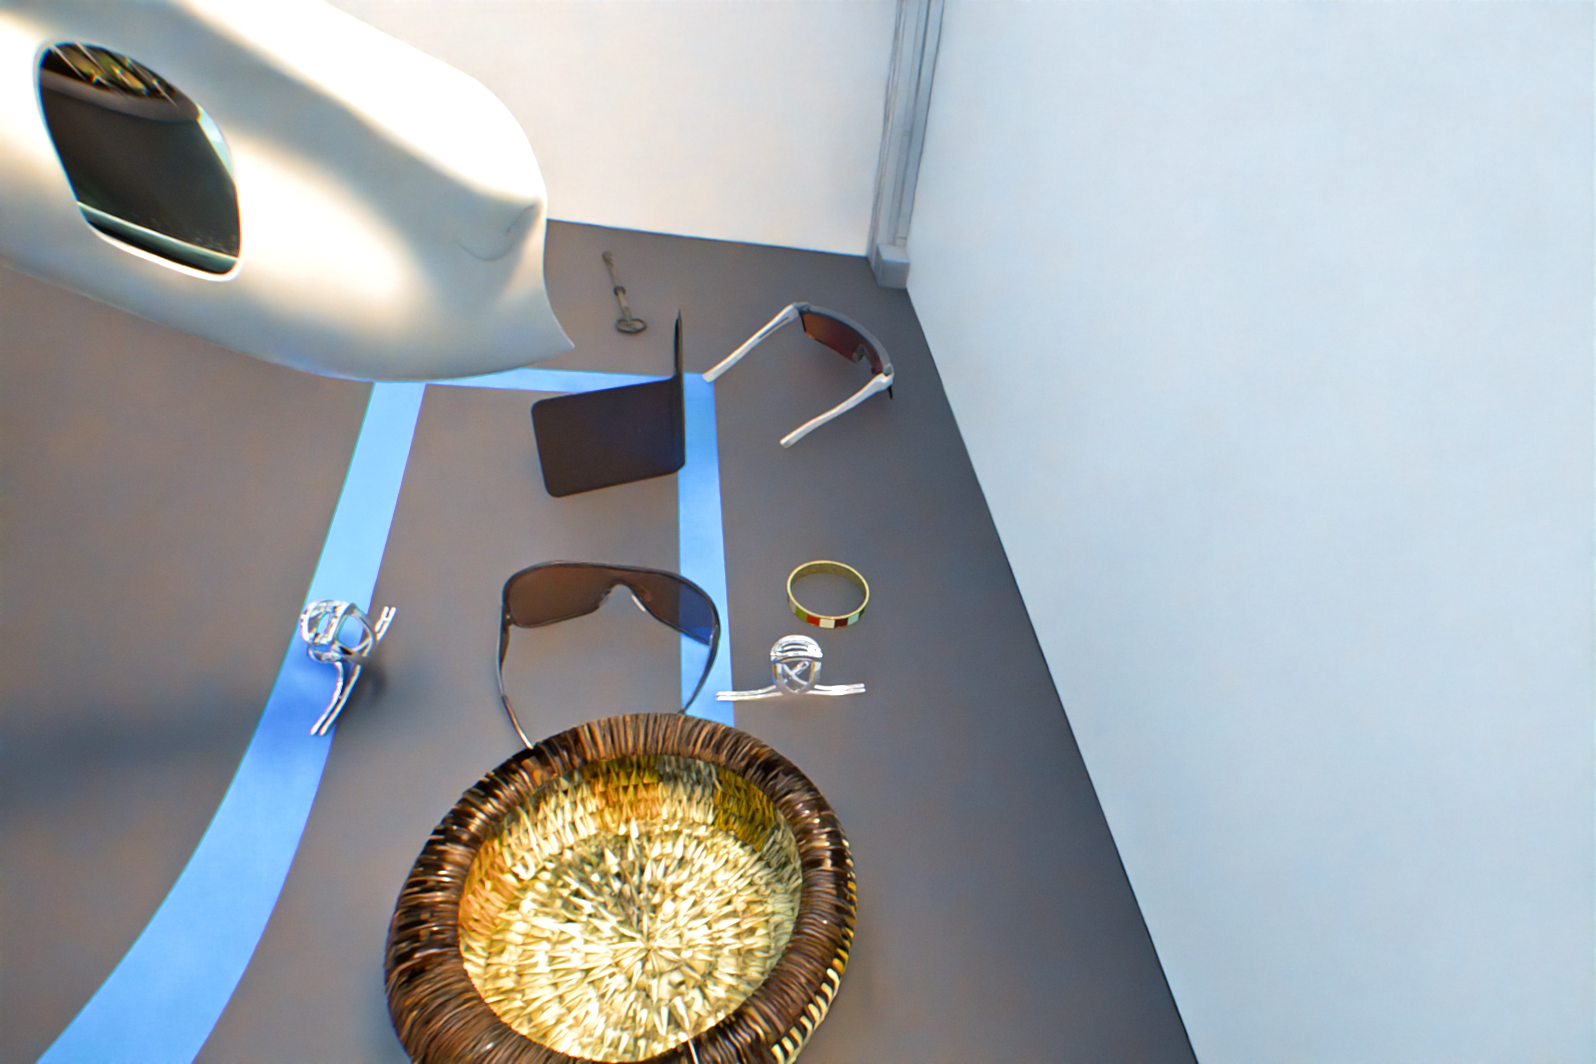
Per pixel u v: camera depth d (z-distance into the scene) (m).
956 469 0.839
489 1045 0.348
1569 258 0.280
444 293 0.219
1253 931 0.452
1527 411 0.291
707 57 0.885
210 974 0.432
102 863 0.457
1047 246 0.656
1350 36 0.365
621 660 0.600
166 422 0.645
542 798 0.463
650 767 0.494
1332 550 0.383
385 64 0.187
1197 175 0.465
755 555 0.698
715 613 0.588
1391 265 0.343
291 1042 0.418
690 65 0.887
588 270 0.916
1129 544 0.557
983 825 0.582
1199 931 0.502
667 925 0.476
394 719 0.532
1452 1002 0.332
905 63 0.893
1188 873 0.510
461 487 0.671
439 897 0.381
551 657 0.589
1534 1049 0.302
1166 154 0.493
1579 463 0.276
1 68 0.184
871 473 0.803
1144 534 0.538
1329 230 0.374
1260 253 0.419
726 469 0.758
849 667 0.644
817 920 0.413
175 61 0.188
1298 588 0.406
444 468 0.679
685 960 0.466
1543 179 0.289
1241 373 0.439
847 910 0.437
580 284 0.895
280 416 0.674
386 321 0.221
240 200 0.200
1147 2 0.508
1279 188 0.404
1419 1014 0.348
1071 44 0.601
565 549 0.654
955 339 0.882
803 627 0.660
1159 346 0.512
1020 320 0.715
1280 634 0.420
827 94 0.932
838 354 0.922
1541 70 0.295
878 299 1.021
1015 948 0.530
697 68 0.889
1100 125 0.566
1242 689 0.451
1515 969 0.306
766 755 0.467
